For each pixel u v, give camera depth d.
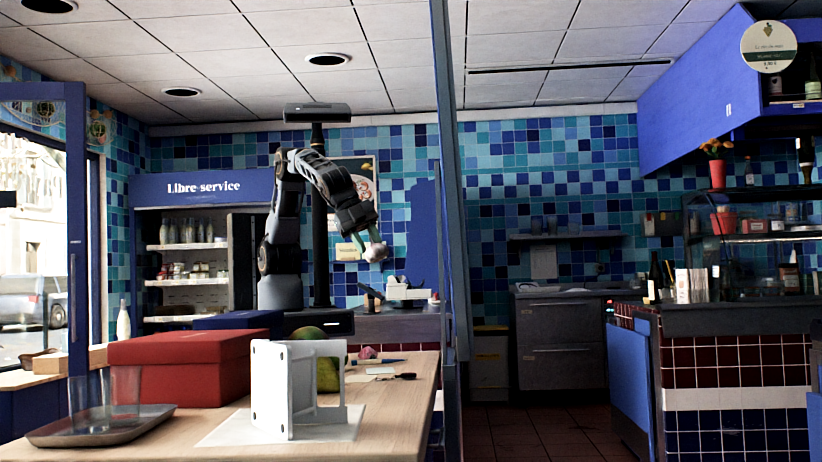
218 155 6.568
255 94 5.659
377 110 6.360
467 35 4.430
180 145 6.598
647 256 6.254
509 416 5.417
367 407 1.138
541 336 5.712
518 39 4.541
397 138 6.462
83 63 4.712
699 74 4.683
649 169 5.975
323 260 2.420
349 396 1.248
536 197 6.348
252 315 1.658
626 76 5.526
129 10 3.828
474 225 6.373
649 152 5.954
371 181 6.447
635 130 6.319
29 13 3.820
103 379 4.789
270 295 2.196
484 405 5.897
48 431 0.990
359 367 1.638
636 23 4.322
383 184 6.448
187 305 6.099
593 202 6.311
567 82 5.638
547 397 6.159
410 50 4.687
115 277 5.835
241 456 0.860
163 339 1.243
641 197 6.284
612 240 6.186
